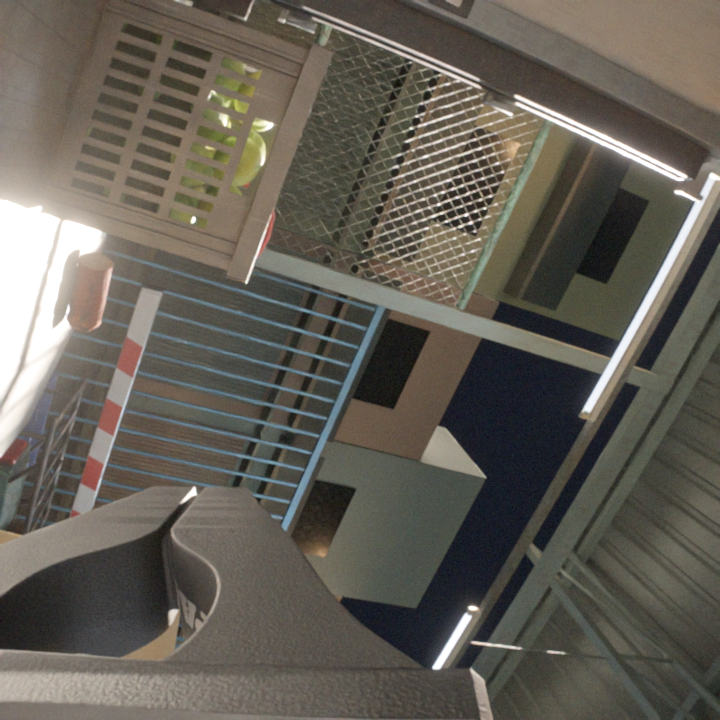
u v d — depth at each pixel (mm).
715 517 3543
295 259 2839
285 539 94
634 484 4166
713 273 3268
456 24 1407
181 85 789
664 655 3410
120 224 816
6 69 549
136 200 830
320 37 2539
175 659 64
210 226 842
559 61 1451
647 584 3858
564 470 2663
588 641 4107
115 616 94
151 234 828
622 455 3596
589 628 3430
